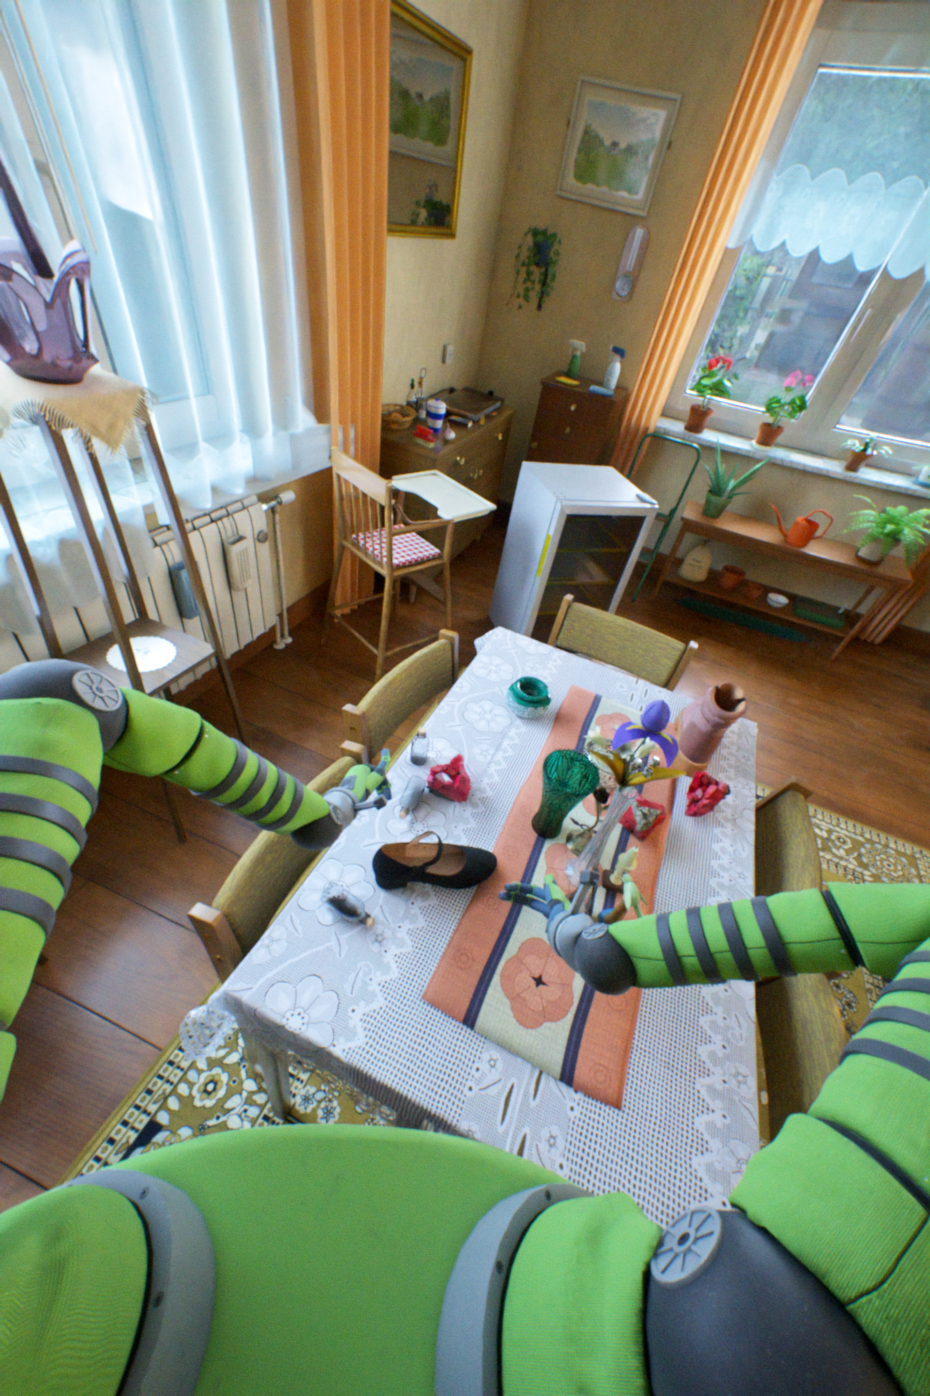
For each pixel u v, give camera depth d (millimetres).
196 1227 450
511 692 1412
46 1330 338
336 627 2831
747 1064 915
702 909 646
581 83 2879
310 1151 500
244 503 2075
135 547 1654
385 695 1407
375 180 1986
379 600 3083
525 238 3097
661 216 3008
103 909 1651
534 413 3737
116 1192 430
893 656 3559
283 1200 478
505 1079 837
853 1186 346
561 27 2834
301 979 887
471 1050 855
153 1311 395
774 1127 976
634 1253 368
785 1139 387
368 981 900
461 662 2794
